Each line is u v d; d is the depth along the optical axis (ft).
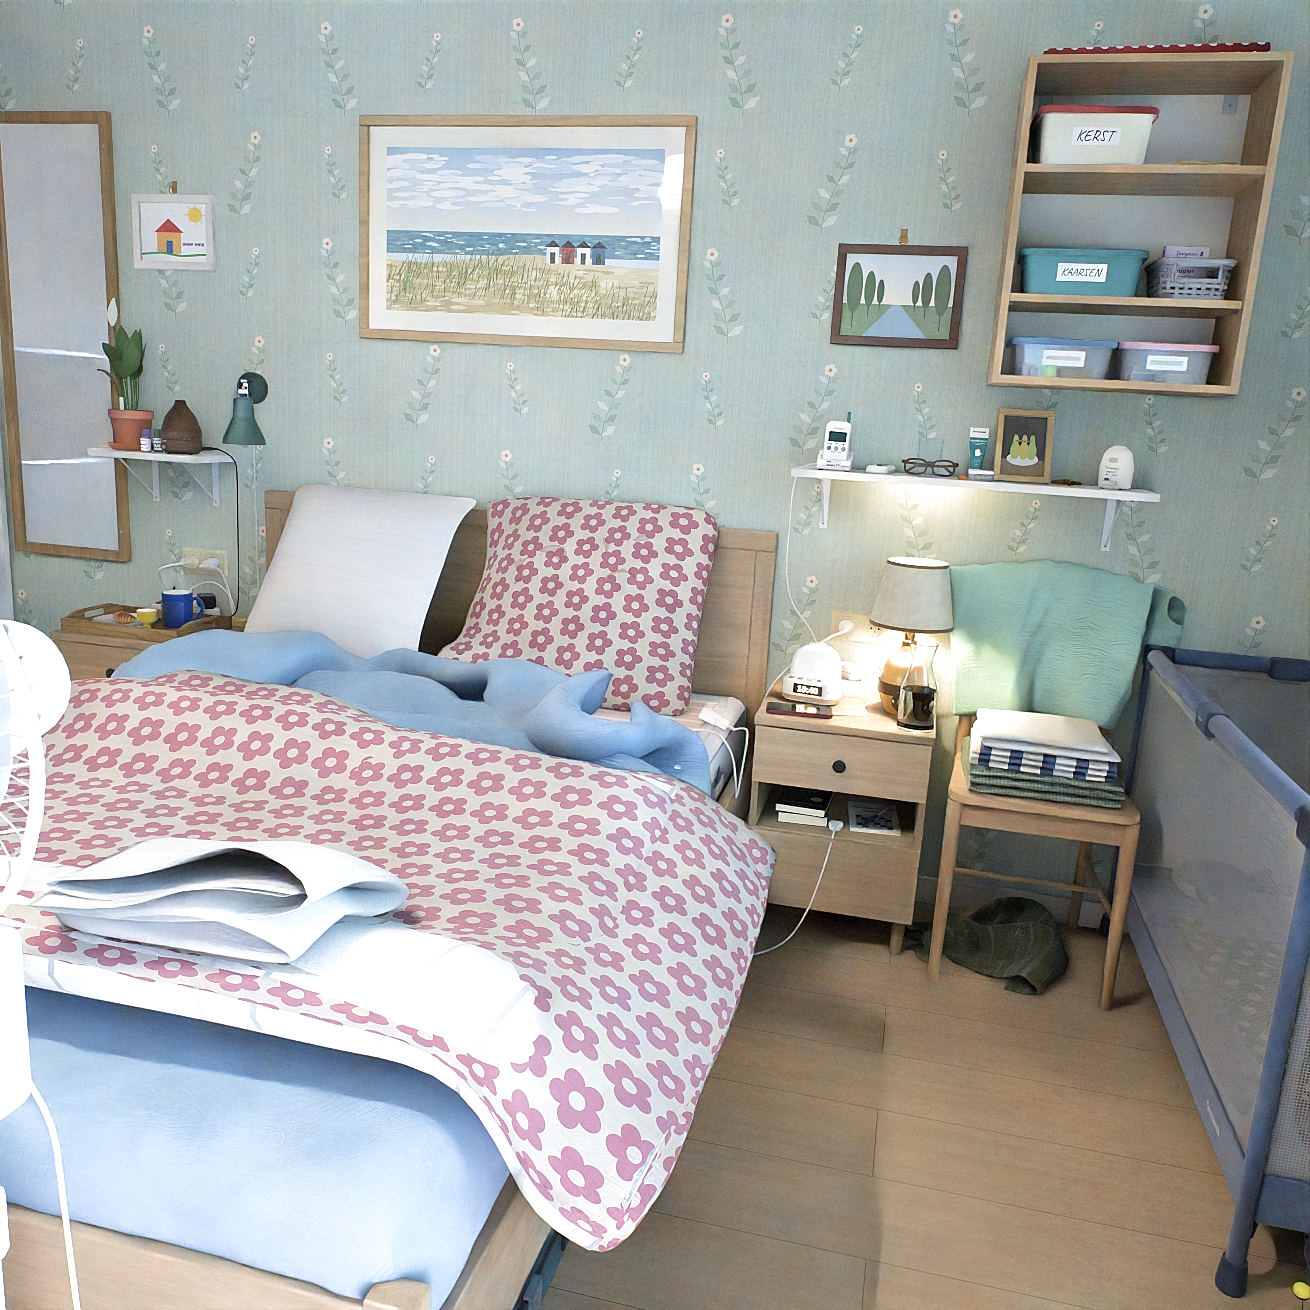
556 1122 3.550
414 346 9.731
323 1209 3.236
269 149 9.688
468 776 5.898
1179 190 7.923
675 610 8.726
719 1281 5.266
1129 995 8.205
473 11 9.046
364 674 8.046
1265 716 8.610
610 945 4.705
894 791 8.215
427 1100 3.665
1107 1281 5.412
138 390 10.152
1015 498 8.802
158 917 3.678
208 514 10.545
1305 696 8.500
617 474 9.527
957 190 8.461
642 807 5.769
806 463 9.132
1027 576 8.663
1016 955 8.406
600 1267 5.308
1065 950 8.860
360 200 9.511
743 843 6.299
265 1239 3.282
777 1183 5.964
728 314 9.044
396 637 8.976
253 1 9.461
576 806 5.668
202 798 5.800
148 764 6.111
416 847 5.326
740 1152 6.197
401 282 9.609
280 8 9.418
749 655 9.417
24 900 4.012
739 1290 5.219
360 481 10.107
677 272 9.010
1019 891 9.385
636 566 8.736
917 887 9.584
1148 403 8.440
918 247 8.555
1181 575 8.625
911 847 8.332
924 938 8.540
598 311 9.256
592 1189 3.494
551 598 8.748
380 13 9.227
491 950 4.133
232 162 9.792
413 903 4.704
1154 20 7.939
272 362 10.080
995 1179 6.100
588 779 5.896
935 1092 6.865
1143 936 7.865
